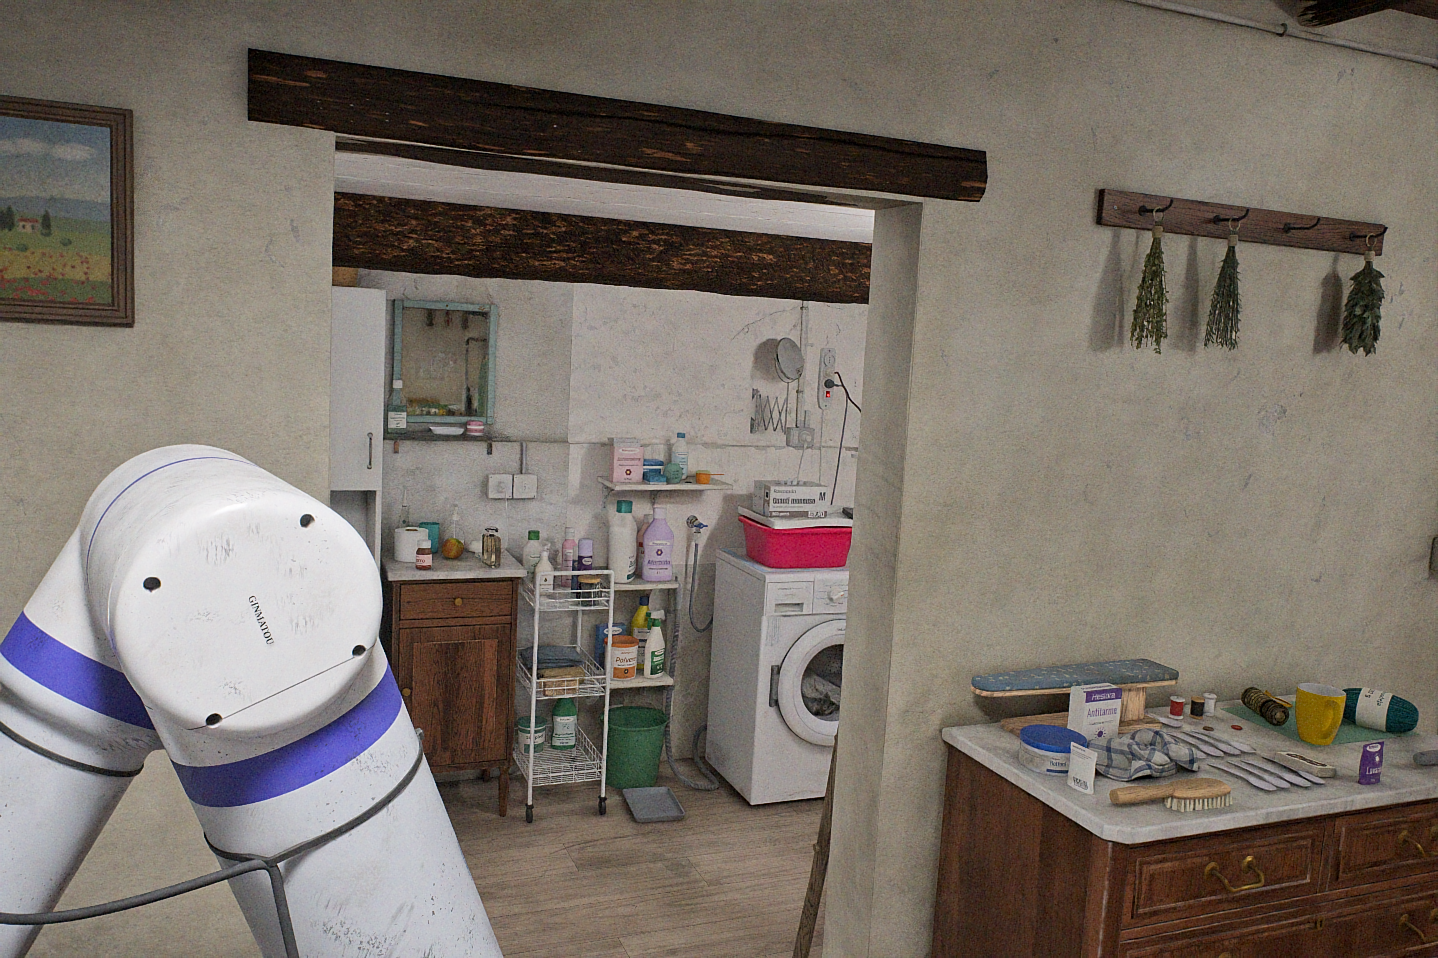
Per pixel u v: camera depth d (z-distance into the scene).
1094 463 2.340
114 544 0.606
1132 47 2.242
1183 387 2.402
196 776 0.621
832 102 2.012
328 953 0.651
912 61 2.060
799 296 3.468
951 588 2.245
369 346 3.458
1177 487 2.435
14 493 1.610
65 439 1.625
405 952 0.667
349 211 2.906
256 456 1.726
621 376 4.166
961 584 2.253
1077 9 2.181
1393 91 2.525
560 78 1.825
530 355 4.028
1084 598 2.379
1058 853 1.952
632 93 1.874
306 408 1.744
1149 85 2.269
